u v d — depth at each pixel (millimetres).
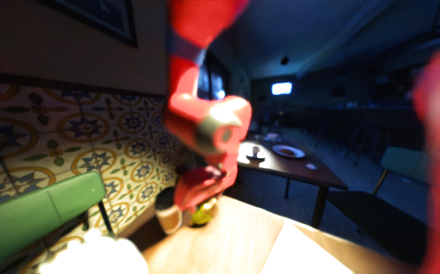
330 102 4535
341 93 4321
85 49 455
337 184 387
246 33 2212
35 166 366
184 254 207
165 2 797
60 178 417
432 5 1577
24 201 283
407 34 2249
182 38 149
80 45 441
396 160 565
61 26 395
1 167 314
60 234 422
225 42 2024
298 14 1772
